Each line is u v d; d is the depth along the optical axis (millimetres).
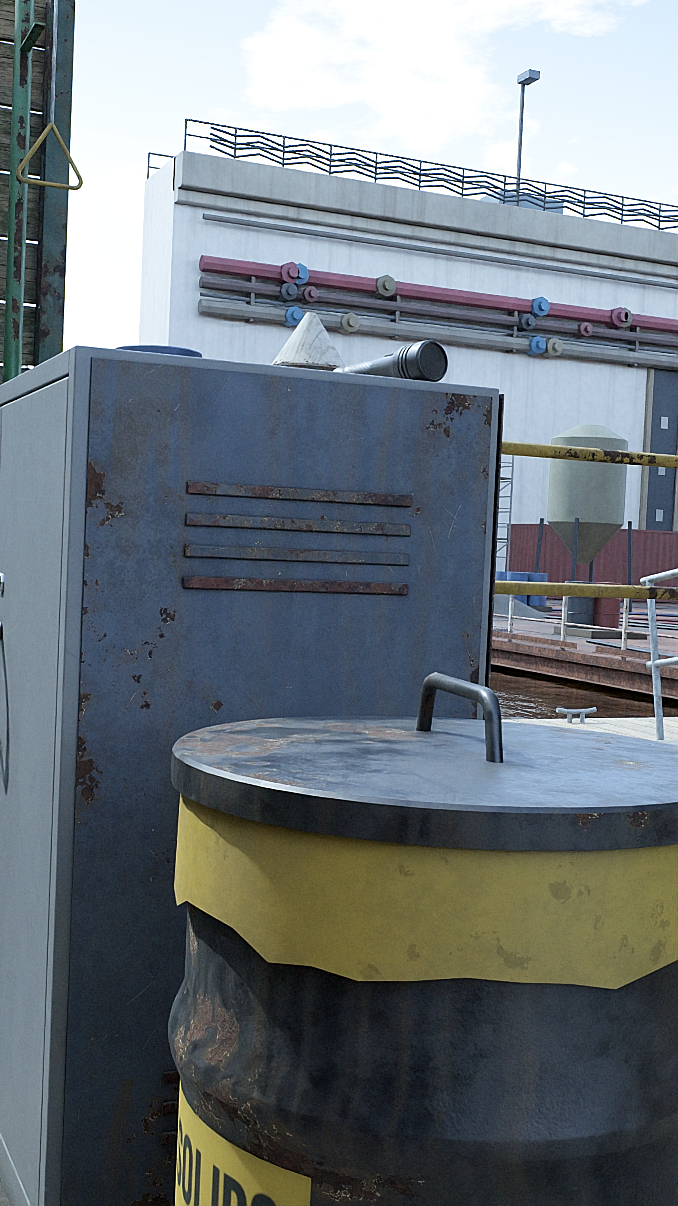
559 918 759
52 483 1299
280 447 1307
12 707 1462
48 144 3176
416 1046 769
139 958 1278
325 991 786
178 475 1267
